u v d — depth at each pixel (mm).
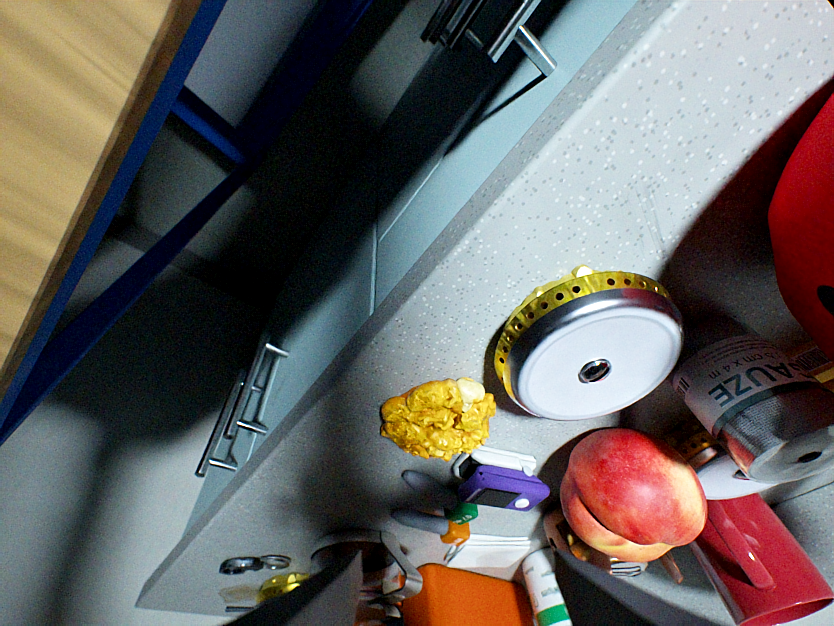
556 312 170
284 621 70
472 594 447
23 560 523
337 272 495
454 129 349
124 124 116
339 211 772
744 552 287
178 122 911
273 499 321
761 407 172
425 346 215
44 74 106
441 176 316
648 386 200
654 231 176
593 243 178
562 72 218
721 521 304
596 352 184
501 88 293
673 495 218
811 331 172
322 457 283
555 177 157
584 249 180
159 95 129
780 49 133
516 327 187
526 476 276
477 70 379
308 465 289
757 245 185
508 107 262
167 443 741
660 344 180
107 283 889
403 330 206
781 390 171
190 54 130
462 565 416
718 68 135
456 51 520
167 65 116
